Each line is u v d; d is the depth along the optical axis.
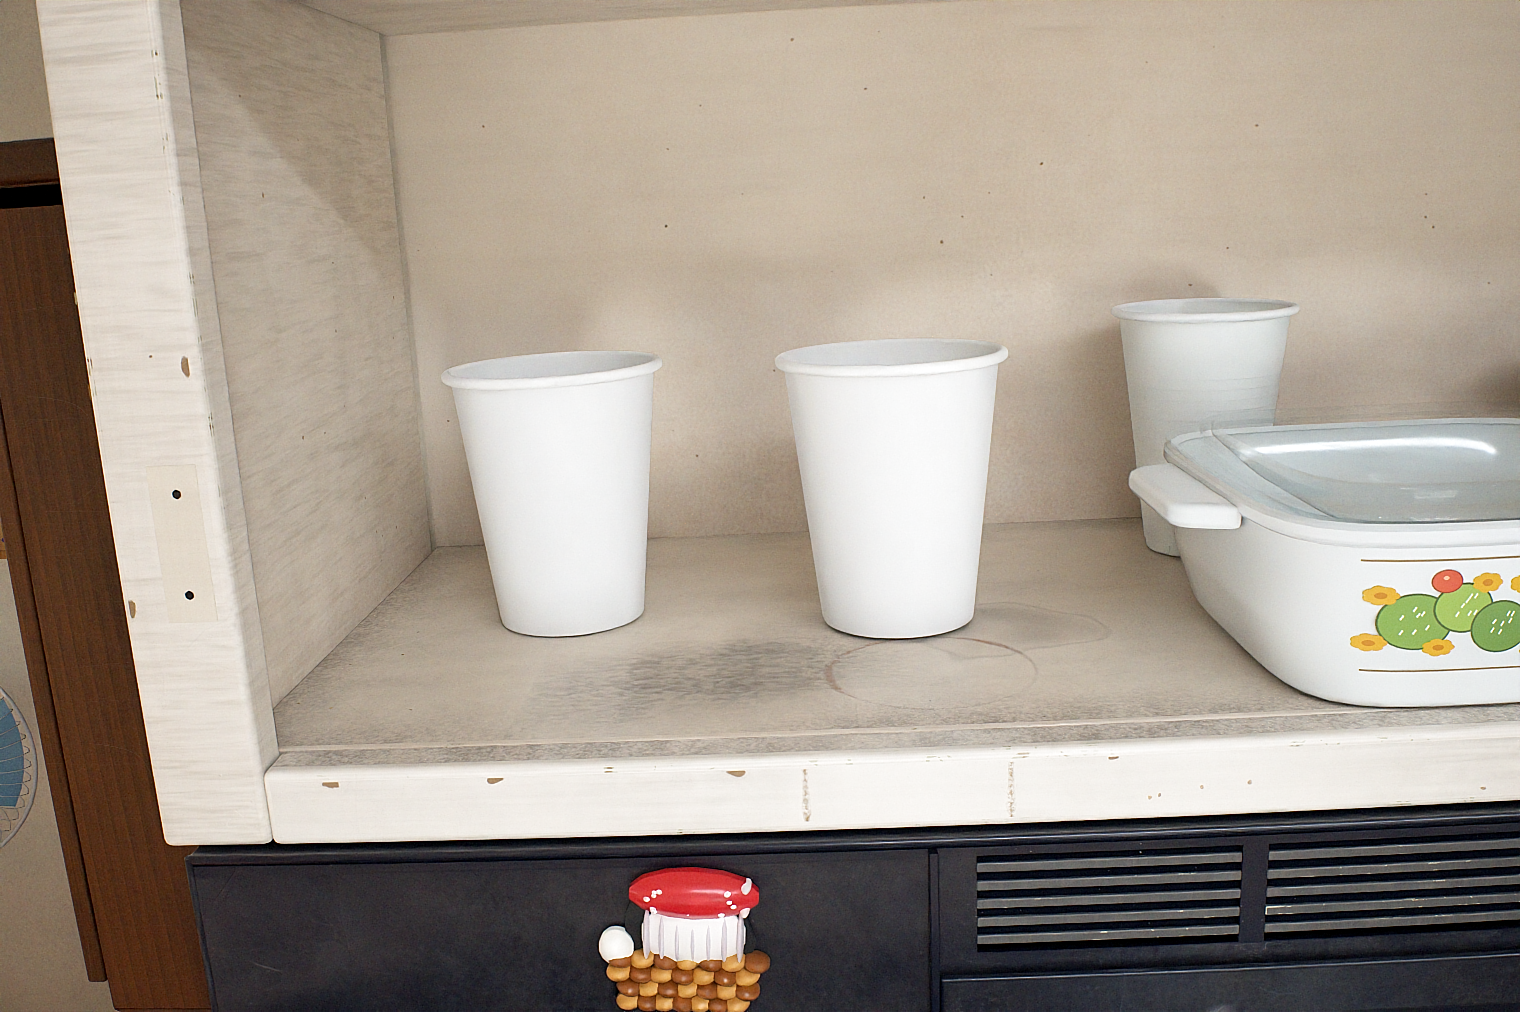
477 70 0.649
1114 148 0.646
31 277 1.047
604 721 0.454
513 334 0.677
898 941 0.423
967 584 0.522
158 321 0.393
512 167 0.659
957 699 0.456
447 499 0.698
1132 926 0.422
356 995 0.436
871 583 0.511
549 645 0.536
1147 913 0.418
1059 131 0.645
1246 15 0.629
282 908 0.429
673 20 0.640
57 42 0.376
